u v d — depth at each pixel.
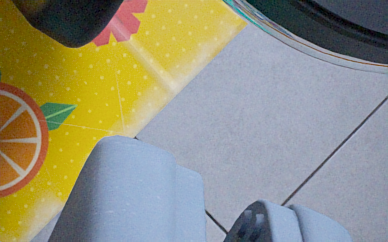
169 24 0.540
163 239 0.090
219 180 1.396
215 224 1.407
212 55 0.551
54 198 0.538
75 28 0.383
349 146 1.449
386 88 1.451
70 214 0.101
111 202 0.093
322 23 0.248
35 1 0.388
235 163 1.399
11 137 0.525
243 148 1.398
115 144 0.103
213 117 1.376
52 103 0.528
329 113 1.430
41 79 0.524
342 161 1.450
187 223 0.095
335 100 1.429
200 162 1.382
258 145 1.404
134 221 0.091
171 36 0.541
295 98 1.409
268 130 1.405
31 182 0.532
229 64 1.369
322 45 0.259
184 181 0.102
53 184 0.536
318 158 1.437
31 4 0.391
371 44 0.254
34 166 0.531
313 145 1.431
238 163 1.400
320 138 1.432
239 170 1.402
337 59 0.264
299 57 1.399
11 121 0.523
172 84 0.547
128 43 0.535
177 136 1.364
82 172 0.105
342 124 1.439
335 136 1.439
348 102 1.436
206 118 1.373
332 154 1.446
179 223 0.095
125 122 0.542
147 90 0.543
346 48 0.258
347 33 0.250
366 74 1.436
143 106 0.544
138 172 0.099
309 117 1.421
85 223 0.093
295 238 0.102
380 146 1.465
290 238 0.102
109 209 0.092
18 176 0.530
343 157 1.450
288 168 1.425
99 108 0.536
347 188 1.461
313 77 1.411
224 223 1.410
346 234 0.108
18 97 0.522
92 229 0.091
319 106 1.423
